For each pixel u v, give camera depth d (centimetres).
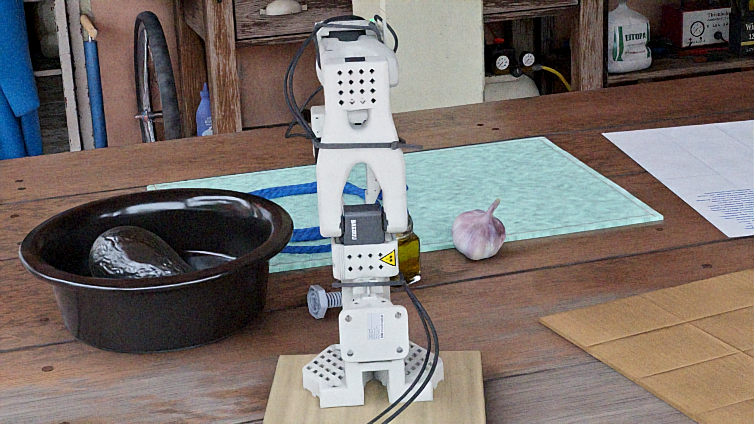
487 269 140.9
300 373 115.5
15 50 404.6
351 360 107.1
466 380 112.8
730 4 476.3
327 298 131.2
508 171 170.7
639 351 120.1
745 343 120.6
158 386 118.7
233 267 122.1
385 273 114.2
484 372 118.5
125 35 426.8
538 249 145.6
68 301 125.8
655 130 185.9
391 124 110.8
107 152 188.1
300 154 183.1
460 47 253.2
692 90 205.7
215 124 382.4
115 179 176.1
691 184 163.5
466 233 142.1
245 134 193.6
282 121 448.9
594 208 156.0
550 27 459.1
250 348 125.3
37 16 649.9
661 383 114.1
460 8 251.1
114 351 125.8
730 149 176.1
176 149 188.0
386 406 109.1
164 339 124.3
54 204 167.6
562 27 467.5
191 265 138.6
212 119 386.0
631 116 193.6
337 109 110.1
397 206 112.8
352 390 108.8
